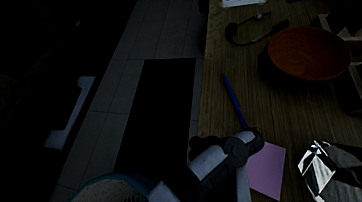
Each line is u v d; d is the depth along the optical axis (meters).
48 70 1.296
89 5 1.207
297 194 0.197
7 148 0.766
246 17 0.366
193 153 0.194
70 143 1.164
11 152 0.782
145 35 1.609
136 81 1.338
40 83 0.997
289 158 0.217
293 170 0.209
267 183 0.201
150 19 1.724
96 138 1.159
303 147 0.219
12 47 1.059
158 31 1.592
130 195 0.683
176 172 0.093
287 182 0.205
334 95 0.242
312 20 0.319
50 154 0.973
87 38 1.205
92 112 1.285
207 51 0.343
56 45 0.976
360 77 0.218
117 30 1.561
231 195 0.096
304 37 0.263
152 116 1.134
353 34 0.247
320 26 0.274
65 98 1.127
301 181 0.202
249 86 0.281
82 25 1.154
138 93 1.264
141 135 1.082
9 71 0.964
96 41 1.296
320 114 0.234
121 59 1.518
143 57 1.460
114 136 1.133
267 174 0.206
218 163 0.099
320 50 0.254
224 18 0.381
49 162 0.969
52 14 0.941
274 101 0.259
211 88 0.297
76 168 1.082
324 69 0.241
